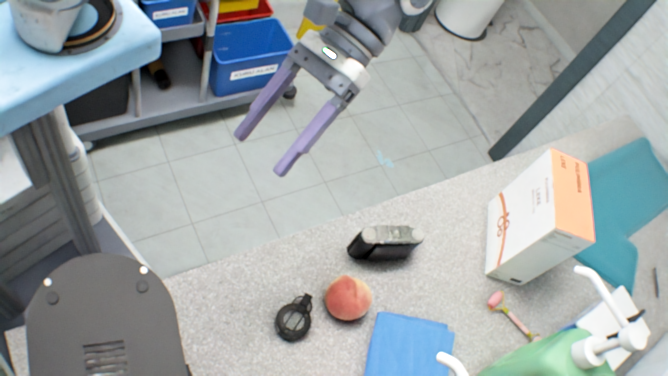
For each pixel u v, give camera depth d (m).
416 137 2.394
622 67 1.721
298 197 2.016
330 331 0.845
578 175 0.900
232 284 0.834
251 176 1.998
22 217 1.129
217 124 2.074
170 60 1.990
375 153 2.261
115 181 1.795
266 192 1.982
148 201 1.800
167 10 1.468
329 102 0.507
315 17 0.434
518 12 3.398
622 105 1.772
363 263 0.934
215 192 1.910
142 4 1.409
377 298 0.905
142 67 1.927
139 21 0.547
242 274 0.849
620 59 1.718
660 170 1.416
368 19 0.476
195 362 0.747
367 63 0.512
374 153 2.259
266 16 1.981
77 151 1.139
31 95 0.459
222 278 0.833
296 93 2.300
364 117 2.354
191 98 1.924
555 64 3.189
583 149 1.338
